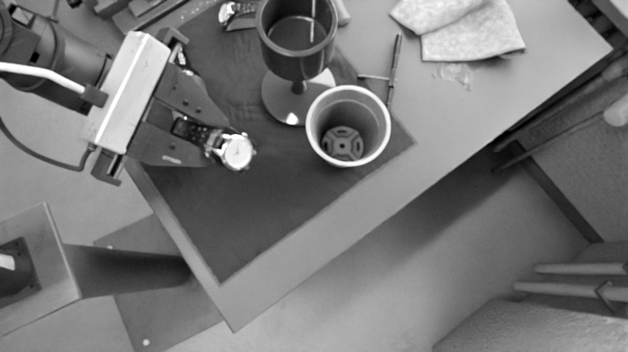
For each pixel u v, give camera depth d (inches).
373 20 30.02
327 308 58.63
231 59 29.23
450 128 28.34
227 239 26.61
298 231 26.79
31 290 25.33
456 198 62.10
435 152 27.98
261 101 28.59
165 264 48.75
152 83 13.02
